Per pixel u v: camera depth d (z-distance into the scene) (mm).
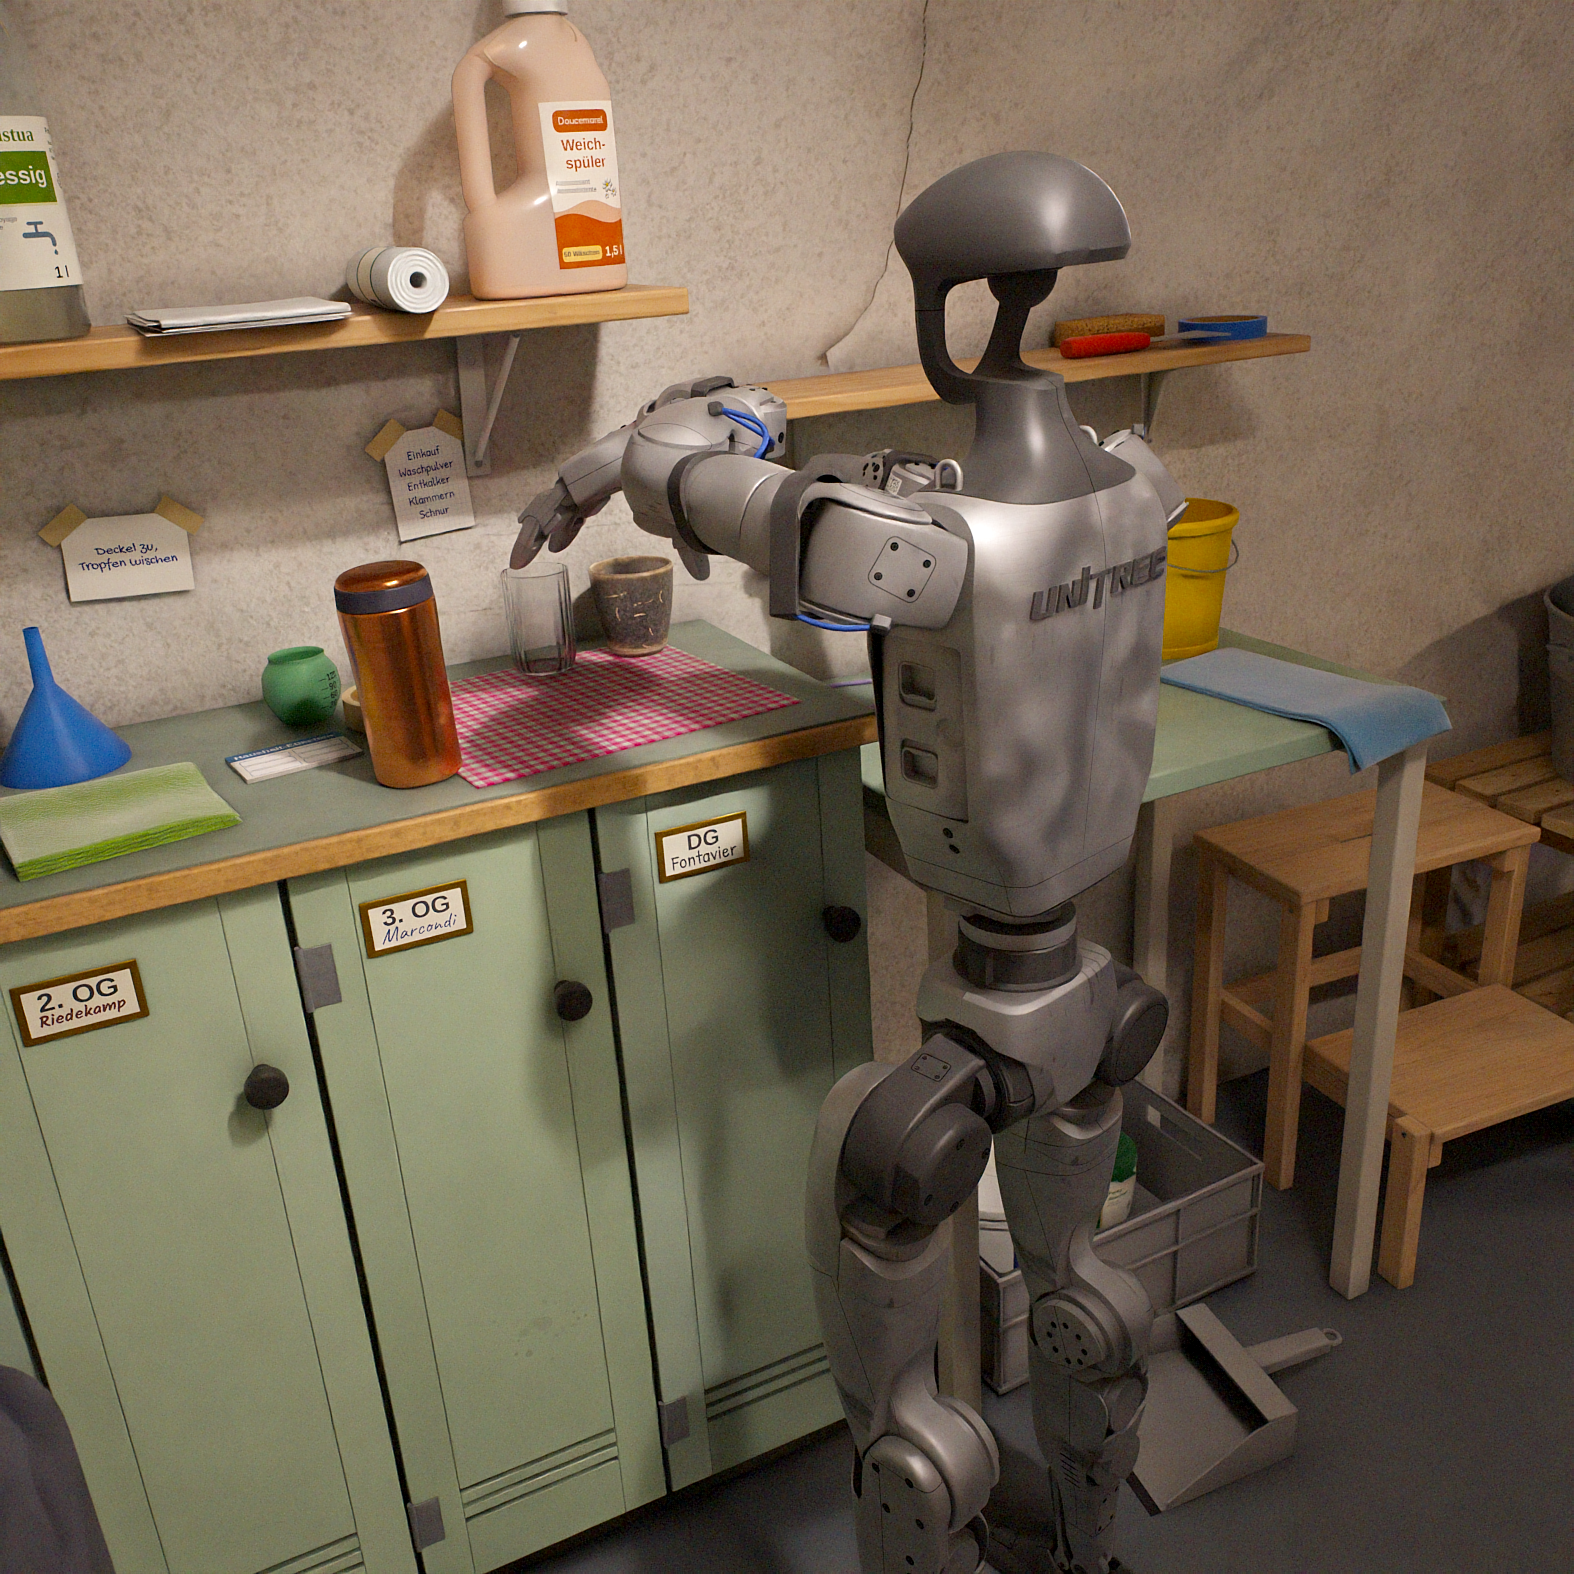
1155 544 987
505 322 1194
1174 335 1617
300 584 1432
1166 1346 1762
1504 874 2020
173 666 1407
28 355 1055
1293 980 1914
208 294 1277
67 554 1319
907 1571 1186
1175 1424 1662
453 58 1244
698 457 957
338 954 1170
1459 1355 1736
